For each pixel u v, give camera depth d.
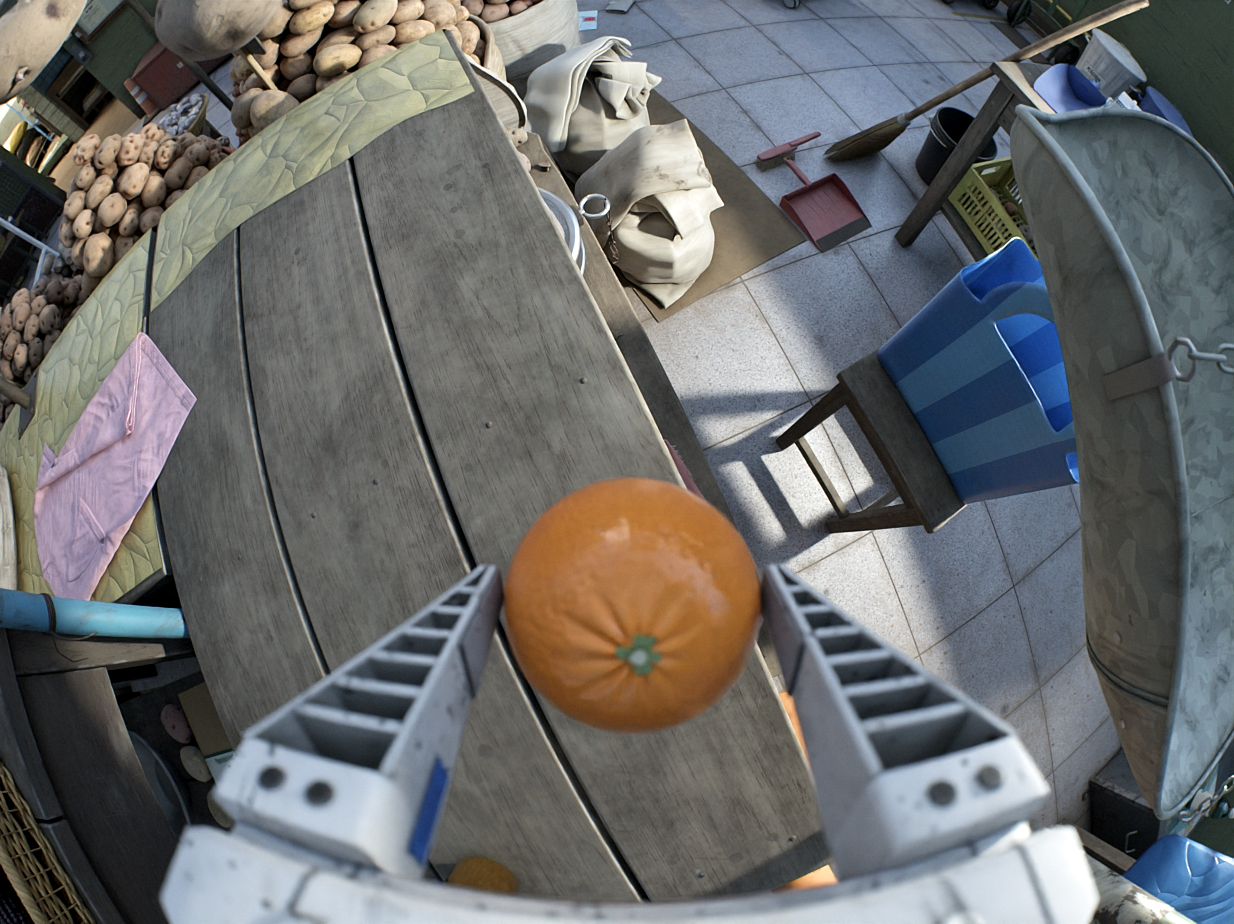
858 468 1.323
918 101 1.523
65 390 0.510
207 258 0.510
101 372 0.500
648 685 0.091
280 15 0.487
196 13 0.080
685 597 0.092
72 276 0.919
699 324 1.414
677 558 0.094
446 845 0.382
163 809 0.602
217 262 0.506
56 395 0.513
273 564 0.435
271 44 0.545
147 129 0.593
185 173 0.680
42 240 2.046
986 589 1.238
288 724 0.062
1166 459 0.131
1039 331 0.565
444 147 0.498
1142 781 0.156
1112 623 0.194
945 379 0.645
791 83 1.555
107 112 2.307
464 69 0.523
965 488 0.716
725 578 0.097
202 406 0.471
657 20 1.660
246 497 0.448
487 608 0.105
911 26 1.619
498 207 0.476
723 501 0.742
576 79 1.136
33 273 1.974
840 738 0.065
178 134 1.144
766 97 1.546
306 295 0.480
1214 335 0.204
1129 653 0.174
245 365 0.477
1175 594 0.133
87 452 0.465
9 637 0.203
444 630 0.090
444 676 0.079
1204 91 0.679
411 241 0.478
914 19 1.631
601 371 0.441
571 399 0.439
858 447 1.332
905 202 1.444
